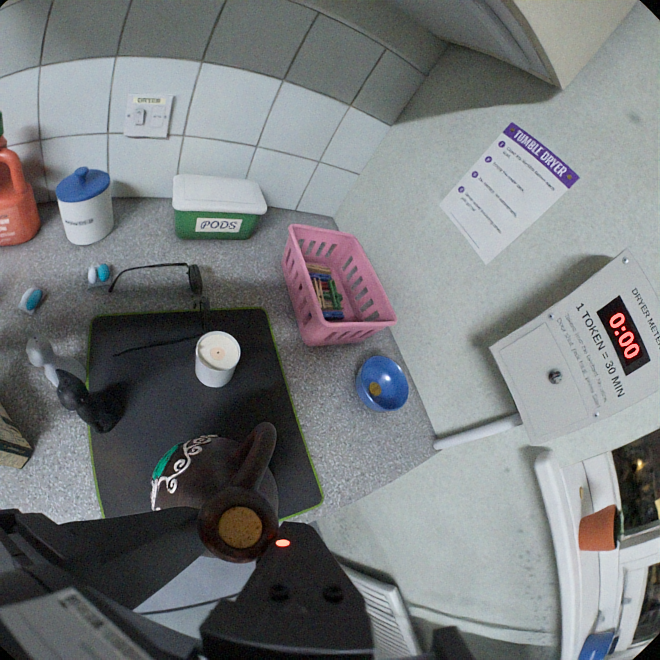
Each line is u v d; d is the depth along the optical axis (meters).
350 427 0.393
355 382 0.444
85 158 0.300
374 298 0.482
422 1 0.162
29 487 0.139
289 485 0.302
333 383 0.423
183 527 0.083
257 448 0.122
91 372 0.255
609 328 0.169
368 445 0.388
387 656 0.429
